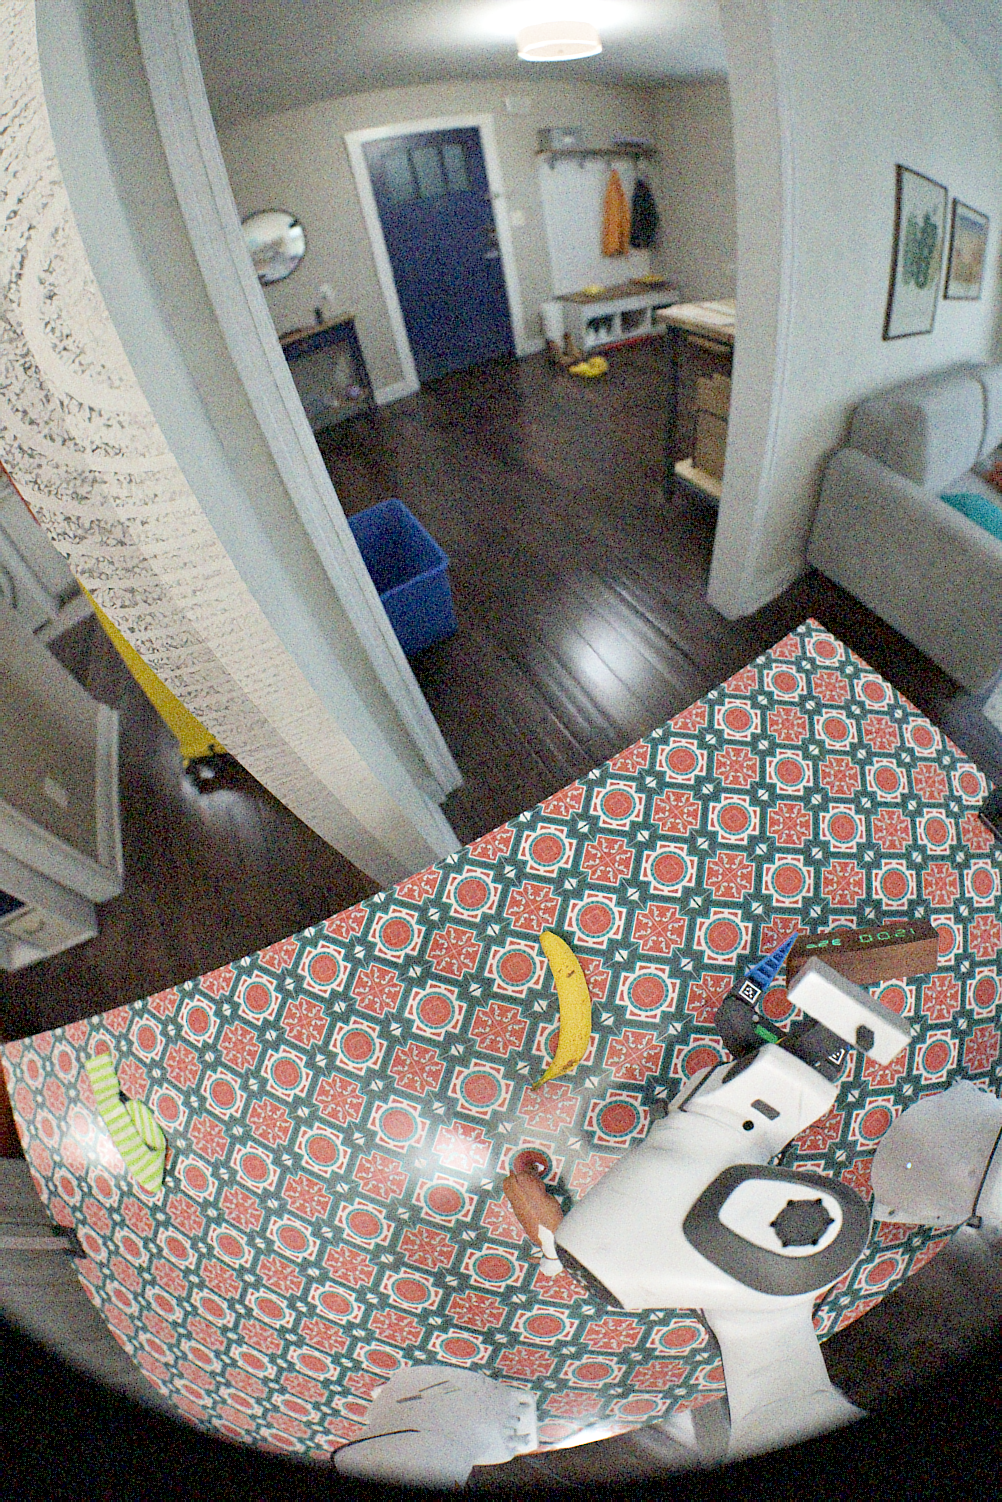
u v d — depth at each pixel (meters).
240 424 0.651
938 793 0.528
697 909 0.513
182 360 0.508
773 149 0.699
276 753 0.540
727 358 3.607
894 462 1.340
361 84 1.857
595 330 3.945
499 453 2.863
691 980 0.461
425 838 0.841
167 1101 0.381
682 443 2.707
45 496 0.264
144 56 0.212
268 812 1.552
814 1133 0.310
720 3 0.454
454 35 1.344
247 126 1.882
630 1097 0.386
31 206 0.139
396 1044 0.450
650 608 1.914
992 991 0.340
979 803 0.500
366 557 2.133
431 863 0.900
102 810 1.506
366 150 2.383
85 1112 0.341
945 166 0.856
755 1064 0.220
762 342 1.093
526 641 1.892
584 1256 0.138
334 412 3.596
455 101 2.340
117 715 1.936
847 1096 0.327
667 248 3.912
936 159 0.825
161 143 0.325
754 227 0.892
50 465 0.255
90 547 0.307
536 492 2.533
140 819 1.570
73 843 1.247
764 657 0.724
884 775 0.566
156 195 0.379
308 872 1.401
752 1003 0.325
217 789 1.631
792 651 0.723
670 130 2.918
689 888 0.531
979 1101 0.219
